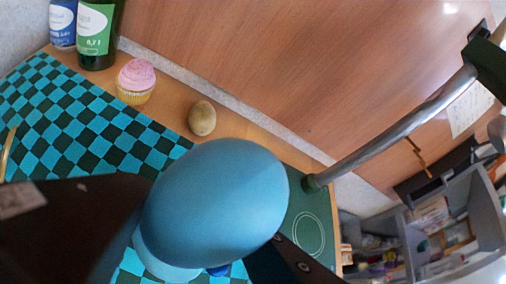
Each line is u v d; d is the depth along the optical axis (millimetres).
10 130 67
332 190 381
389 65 214
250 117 350
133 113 206
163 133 220
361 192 521
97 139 157
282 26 207
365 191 515
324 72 248
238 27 214
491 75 62
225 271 158
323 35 207
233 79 278
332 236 277
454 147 299
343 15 180
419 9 133
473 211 454
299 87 275
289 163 343
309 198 300
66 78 152
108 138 167
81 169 129
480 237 341
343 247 430
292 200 273
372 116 291
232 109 340
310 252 230
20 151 75
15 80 78
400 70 214
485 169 286
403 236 492
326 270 63
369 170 410
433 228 664
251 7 191
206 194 54
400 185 439
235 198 56
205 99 308
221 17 204
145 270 120
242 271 174
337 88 264
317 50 225
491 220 206
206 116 224
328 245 259
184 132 243
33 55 109
